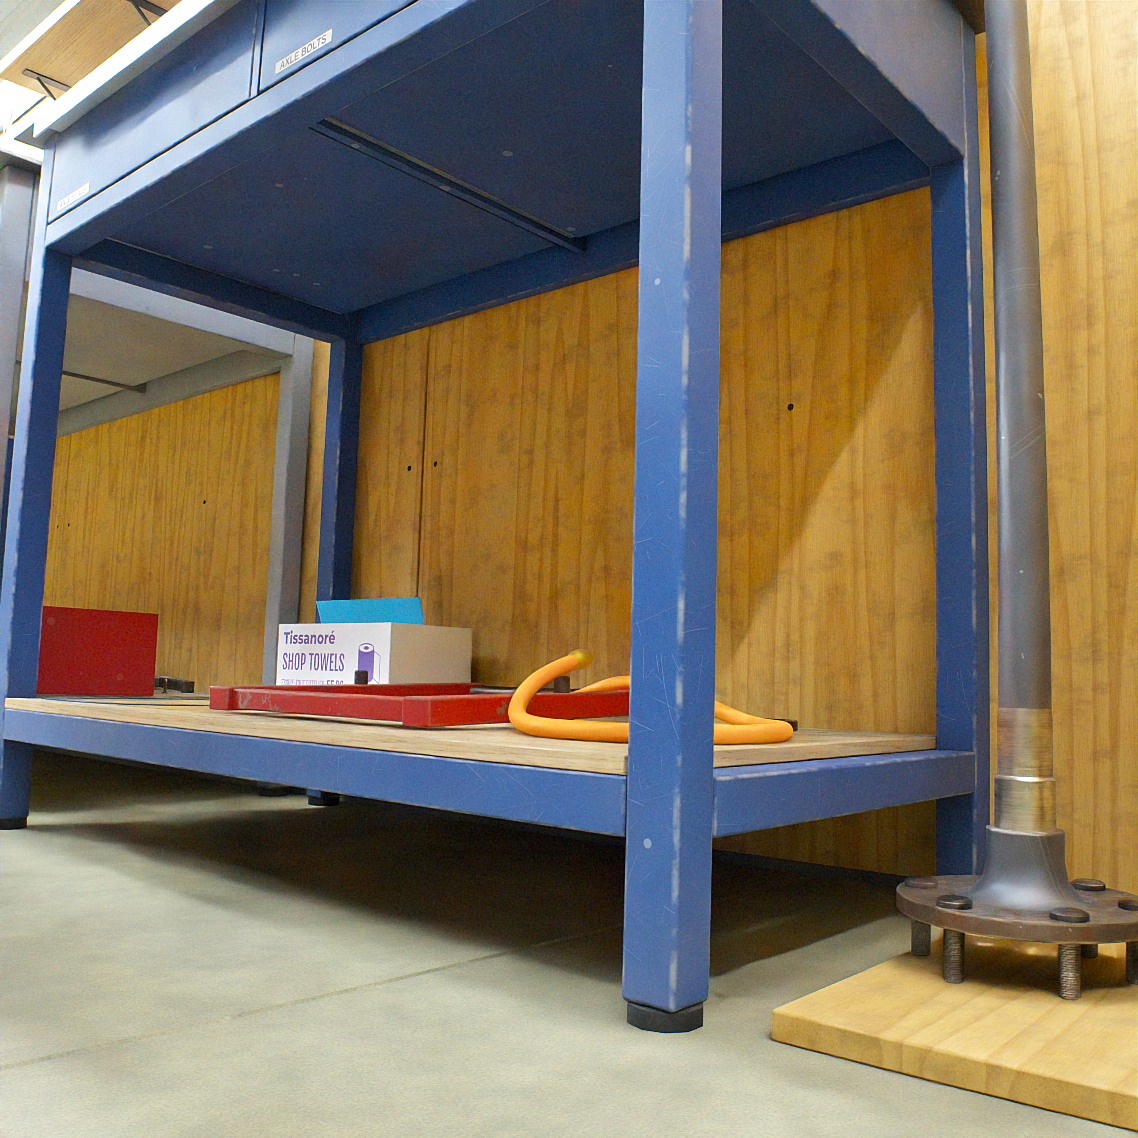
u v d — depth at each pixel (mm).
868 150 1148
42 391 1340
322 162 1183
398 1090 523
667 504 658
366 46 918
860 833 1116
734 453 1266
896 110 971
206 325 1682
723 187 1219
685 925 632
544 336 1490
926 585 1096
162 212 1322
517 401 1513
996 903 690
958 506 1027
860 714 1130
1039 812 704
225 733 958
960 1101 524
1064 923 636
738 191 1256
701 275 677
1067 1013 612
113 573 2268
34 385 1332
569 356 1455
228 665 1936
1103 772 967
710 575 668
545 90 1025
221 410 2038
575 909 958
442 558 1584
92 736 1125
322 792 1636
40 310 1341
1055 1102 509
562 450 1447
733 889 1071
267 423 1928
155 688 2005
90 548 2353
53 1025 593
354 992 685
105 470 2341
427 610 1594
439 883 1059
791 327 1231
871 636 1130
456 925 882
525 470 1489
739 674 1232
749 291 1273
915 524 1110
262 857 1169
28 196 1475
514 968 756
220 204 1297
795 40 869
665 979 625
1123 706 961
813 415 1201
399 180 1224
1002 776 722
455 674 1440
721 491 1273
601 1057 580
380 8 910
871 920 939
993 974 697
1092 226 1018
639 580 666
